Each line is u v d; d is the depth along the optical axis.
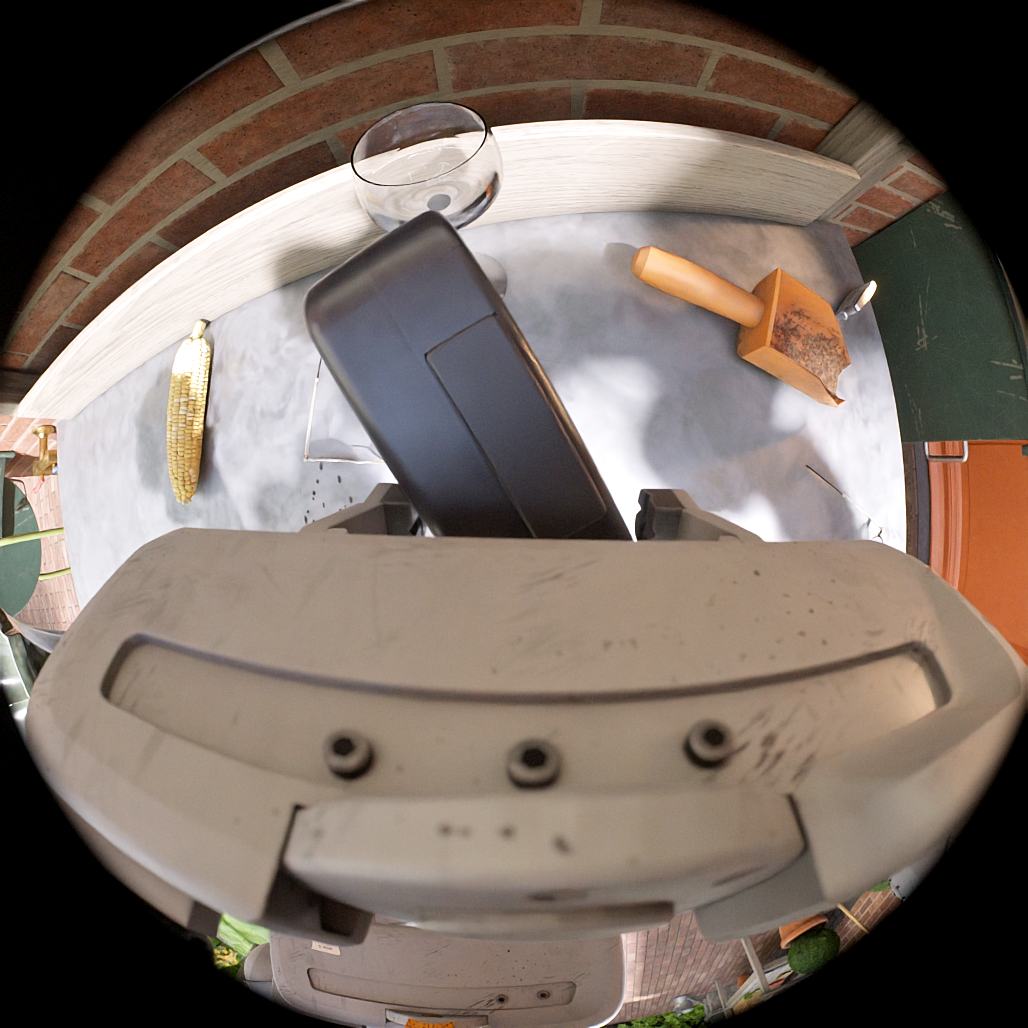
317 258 0.306
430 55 0.150
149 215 0.191
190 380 0.309
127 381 0.346
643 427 0.342
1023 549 0.617
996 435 0.256
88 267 0.191
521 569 0.069
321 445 0.350
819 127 0.191
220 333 0.339
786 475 0.342
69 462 0.361
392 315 0.085
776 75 0.140
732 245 0.318
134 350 0.303
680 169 0.242
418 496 0.099
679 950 1.518
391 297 0.084
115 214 0.158
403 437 0.095
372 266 0.082
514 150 0.218
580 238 0.324
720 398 0.337
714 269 0.322
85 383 0.296
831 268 0.313
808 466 0.336
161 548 0.069
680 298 0.305
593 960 0.114
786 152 0.193
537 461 0.094
